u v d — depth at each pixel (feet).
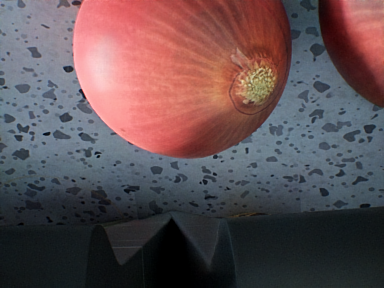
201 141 1.120
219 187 1.535
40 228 0.343
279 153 1.479
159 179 1.528
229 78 1.056
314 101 1.405
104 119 1.157
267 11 1.096
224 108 1.078
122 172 1.520
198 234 0.468
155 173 1.519
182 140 1.118
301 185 1.526
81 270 0.327
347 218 0.341
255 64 1.053
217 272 0.372
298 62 1.356
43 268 0.328
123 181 1.534
